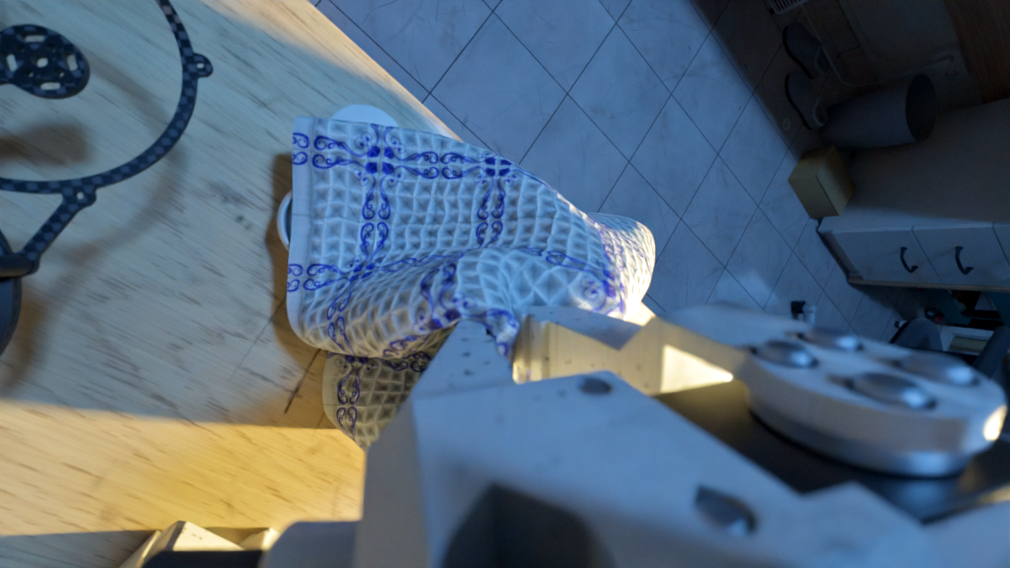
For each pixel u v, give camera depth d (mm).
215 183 165
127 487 160
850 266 1879
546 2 1163
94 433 155
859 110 1606
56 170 145
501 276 114
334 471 192
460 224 160
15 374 145
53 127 144
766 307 1683
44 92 108
